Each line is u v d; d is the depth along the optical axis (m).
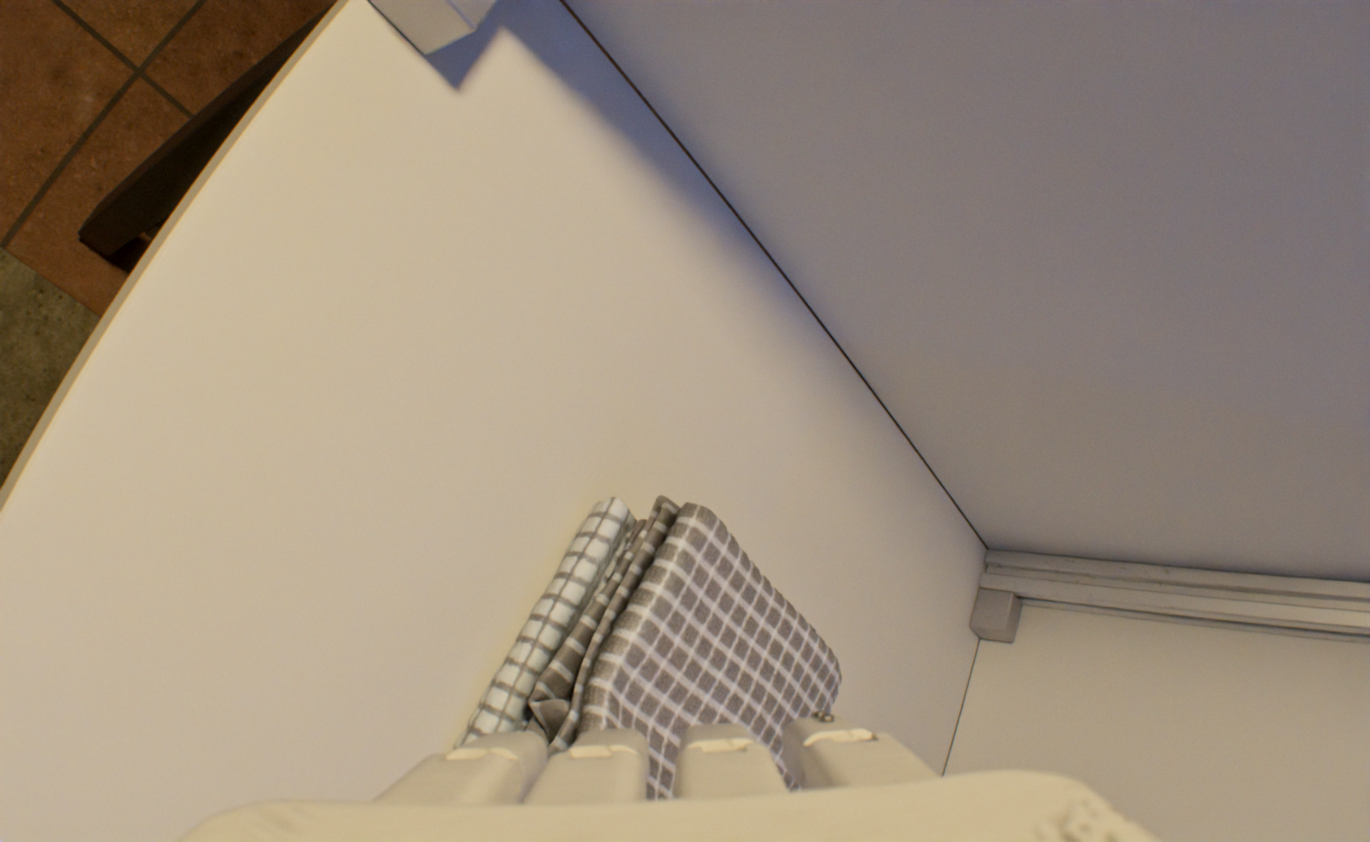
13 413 0.733
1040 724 0.706
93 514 0.227
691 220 0.441
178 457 0.248
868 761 0.109
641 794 0.117
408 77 0.308
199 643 0.253
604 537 0.366
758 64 0.364
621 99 0.398
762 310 0.491
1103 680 0.693
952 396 0.563
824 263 0.483
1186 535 0.614
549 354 0.369
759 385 0.491
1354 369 0.379
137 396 0.237
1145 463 0.544
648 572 0.347
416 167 0.314
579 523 0.385
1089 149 0.336
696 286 0.445
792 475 0.519
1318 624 0.575
